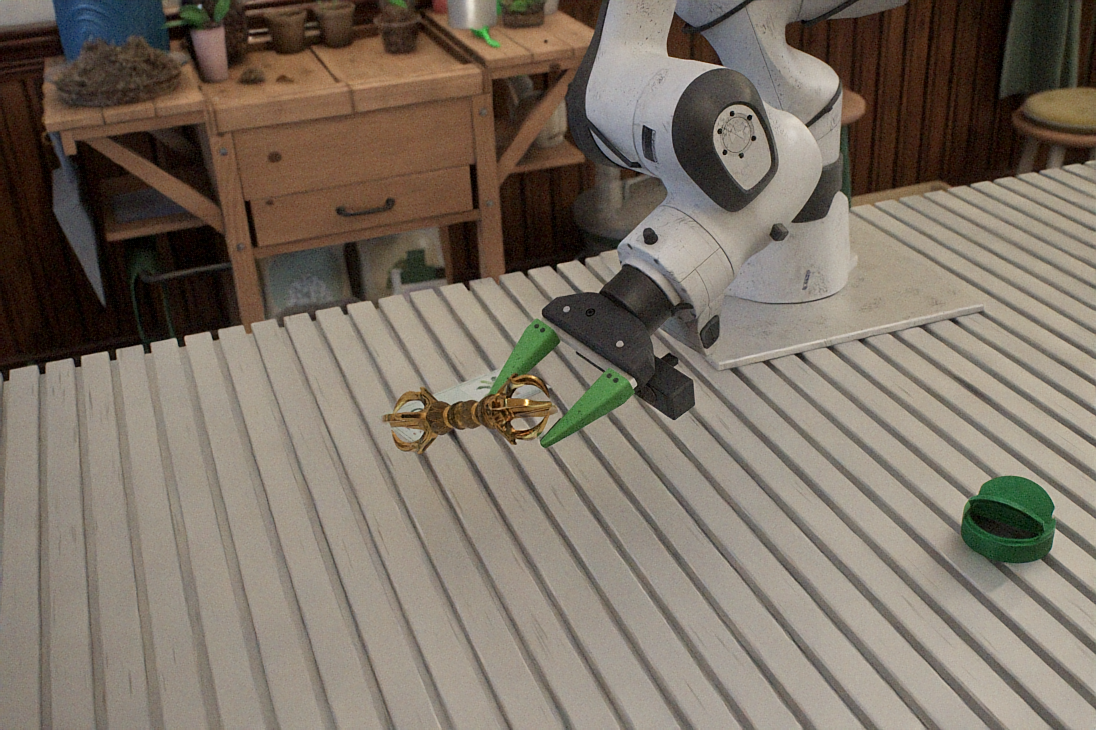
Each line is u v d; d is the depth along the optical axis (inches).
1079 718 31.39
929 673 33.09
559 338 40.93
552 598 37.15
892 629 34.69
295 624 37.03
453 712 32.78
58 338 113.30
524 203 122.95
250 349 52.14
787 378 47.76
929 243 57.89
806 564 37.44
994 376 47.18
